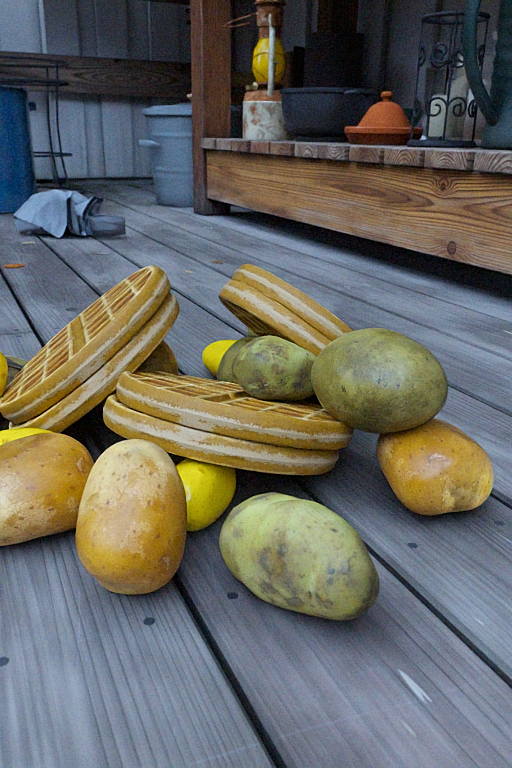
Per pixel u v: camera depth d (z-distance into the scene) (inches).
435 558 17.08
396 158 47.70
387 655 13.91
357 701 12.78
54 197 64.31
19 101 80.27
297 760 11.59
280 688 13.04
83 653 13.84
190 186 91.37
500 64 43.93
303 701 12.76
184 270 51.15
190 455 17.28
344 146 53.20
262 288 23.04
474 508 19.39
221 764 11.50
